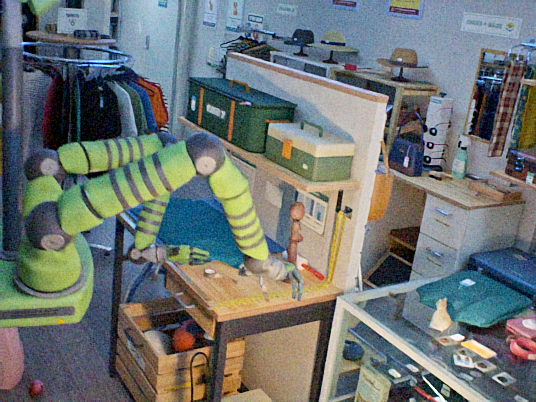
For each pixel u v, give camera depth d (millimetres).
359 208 2106
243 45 5296
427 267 3584
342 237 2189
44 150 1884
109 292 3782
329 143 2008
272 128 2184
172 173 1435
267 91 2532
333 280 2248
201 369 2615
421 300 2052
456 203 3367
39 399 2774
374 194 2164
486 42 3725
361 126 2066
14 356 2779
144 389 2646
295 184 2019
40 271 1485
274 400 2644
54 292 1540
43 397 2790
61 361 3062
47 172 1859
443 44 4001
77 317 1568
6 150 1610
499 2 3631
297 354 2474
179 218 2626
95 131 3828
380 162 4087
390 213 4096
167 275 2309
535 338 1878
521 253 3470
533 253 3531
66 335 3284
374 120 2012
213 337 2033
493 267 3235
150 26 7601
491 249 3539
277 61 5608
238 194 1515
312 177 2008
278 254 2444
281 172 2084
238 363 2713
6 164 1621
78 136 3509
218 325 1987
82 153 1922
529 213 3557
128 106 3666
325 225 2266
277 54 4932
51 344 3190
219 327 1982
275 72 2474
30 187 1856
